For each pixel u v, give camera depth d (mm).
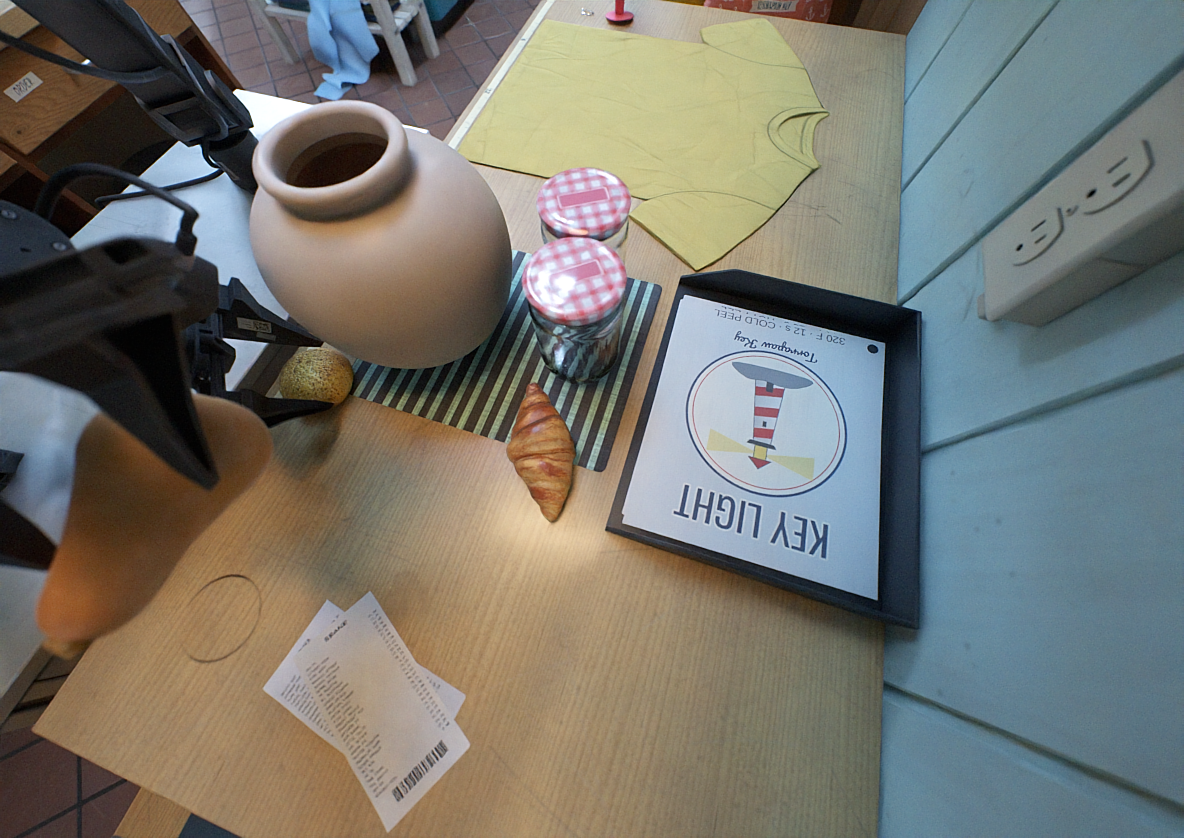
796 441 367
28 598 329
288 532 348
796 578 324
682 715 293
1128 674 172
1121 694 172
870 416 376
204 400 185
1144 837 154
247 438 193
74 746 292
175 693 303
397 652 310
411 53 2153
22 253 201
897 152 524
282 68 2119
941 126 452
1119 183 201
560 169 516
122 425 143
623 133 541
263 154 252
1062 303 240
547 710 295
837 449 364
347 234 254
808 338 410
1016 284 246
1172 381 186
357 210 255
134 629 321
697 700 296
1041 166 297
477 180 307
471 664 307
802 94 568
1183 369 188
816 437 368
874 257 456
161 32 907
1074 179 228
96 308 128
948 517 288
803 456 362
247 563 339
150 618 324
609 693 299
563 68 601
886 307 384
